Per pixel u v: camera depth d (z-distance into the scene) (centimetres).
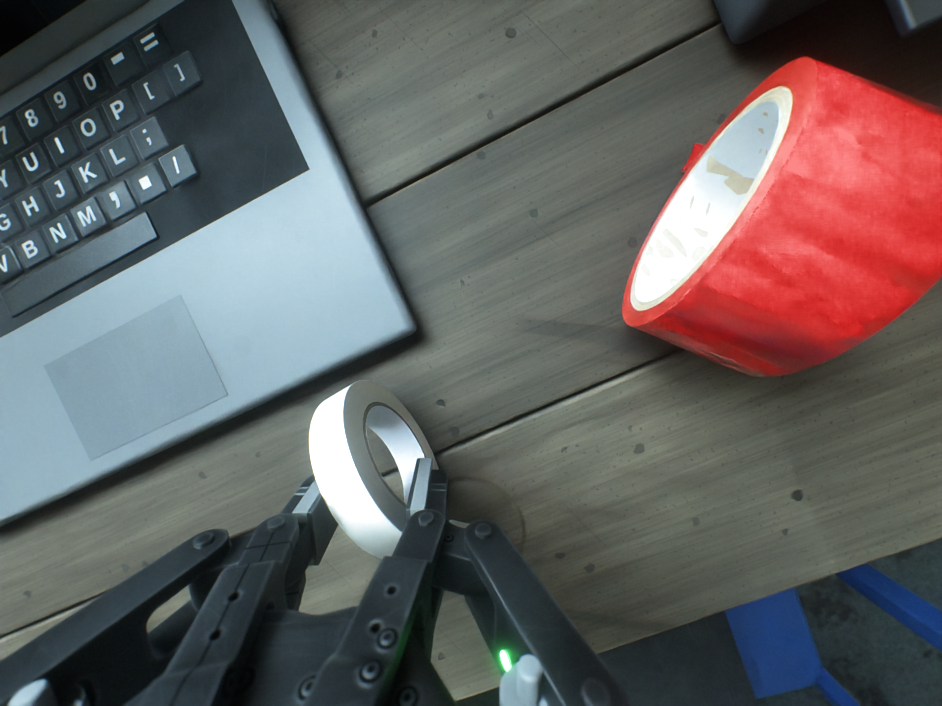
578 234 19.1
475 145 19.4
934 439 18.3
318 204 18.6
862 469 18.7
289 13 19.6
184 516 22.4
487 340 19.9
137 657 8.5
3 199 20.1
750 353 12.3
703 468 19.4
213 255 19.3
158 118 19.0
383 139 19.7
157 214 19.4
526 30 18.6
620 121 18.5
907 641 91.7
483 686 21.4
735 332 11.7
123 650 8.2
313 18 19.5
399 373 20.5
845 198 9.0
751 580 19.6
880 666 92.8
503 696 7.2
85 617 8.1
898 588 47.6
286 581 11.0
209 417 20.0
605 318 19.3
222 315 19.5
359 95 19.6
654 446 19.5
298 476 21.5
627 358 19.3
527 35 18.6
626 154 18.6
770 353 11.8
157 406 20.2
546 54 18.6
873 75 17.4
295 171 18.6
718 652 64.1
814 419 18.7
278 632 7.9
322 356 19.2
